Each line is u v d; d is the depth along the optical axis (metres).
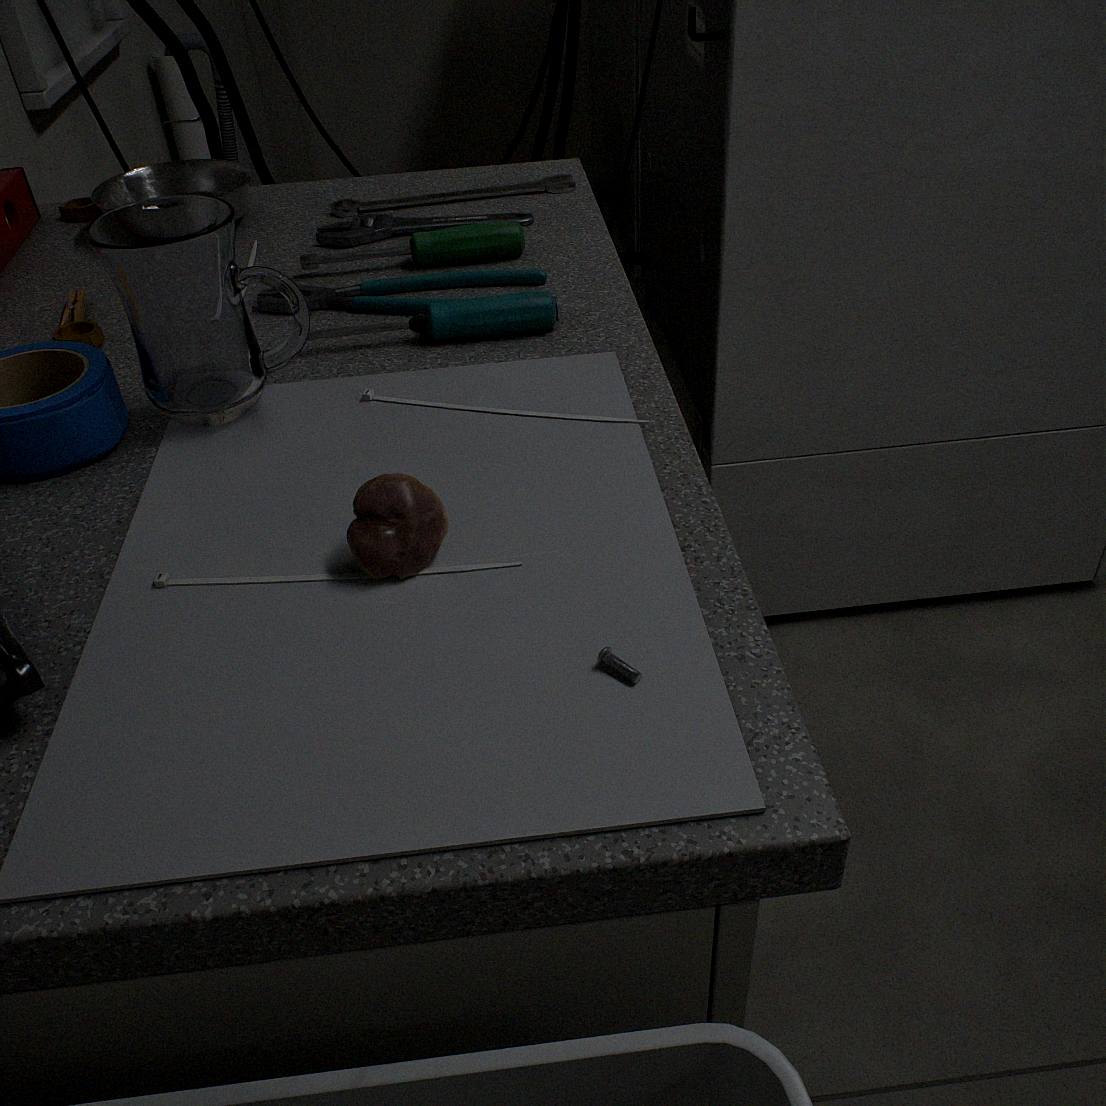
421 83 3.361
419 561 0.555
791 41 1.245
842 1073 1.230
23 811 0.445
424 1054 0.487
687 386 1.756
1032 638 1.794
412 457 0.653
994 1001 1.290
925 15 1.243
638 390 0.712
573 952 0.447
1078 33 1.274
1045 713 1.657
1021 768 1.573
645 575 0.549
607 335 0.781
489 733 0.466
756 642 0.509
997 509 1.732
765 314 1.464
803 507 1.685
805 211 1.377
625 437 0.659
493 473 0.634
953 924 1.375
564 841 0.422
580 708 0.475
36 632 0.543
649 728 0.464
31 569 0.586
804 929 1.381
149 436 0.697
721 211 1.378
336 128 3.419
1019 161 1.366
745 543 1.719
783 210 1.373
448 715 0.476
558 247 0.923
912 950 1.349
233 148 1.812
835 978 1.324
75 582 0.575
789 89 1.279
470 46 3.309
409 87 3.365
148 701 0.494
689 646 0.504
